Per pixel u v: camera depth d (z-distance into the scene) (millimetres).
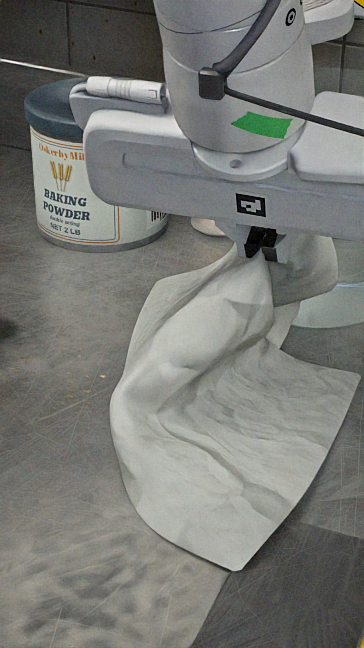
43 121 908
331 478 681
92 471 686
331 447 709
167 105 583
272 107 491
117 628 570
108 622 574
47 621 574
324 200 582
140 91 572
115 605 584
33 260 945
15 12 1127
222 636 560
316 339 830
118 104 587
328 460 697
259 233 658
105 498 663
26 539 630
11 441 713
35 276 918
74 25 1097
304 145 555
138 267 934
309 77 529
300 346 821
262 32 472
